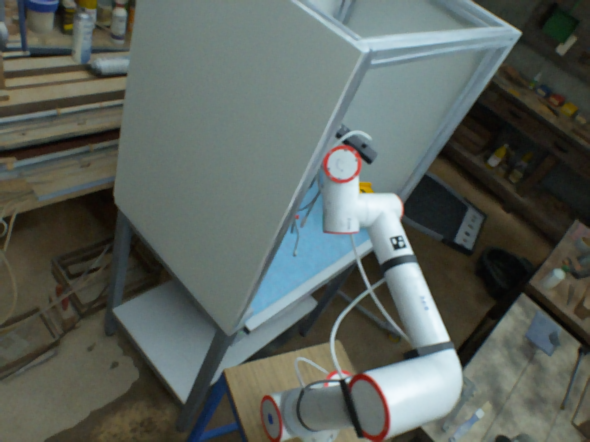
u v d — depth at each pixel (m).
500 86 3.713
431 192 2.426
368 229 1.020
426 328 0.896
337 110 0.790
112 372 1.902
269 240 1.016
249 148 0.958
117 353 1.966
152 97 1.130
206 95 0.992
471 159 4.136
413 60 0.876
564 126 3.590
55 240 2.167
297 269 1.518
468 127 4.491
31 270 2.074
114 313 1.851
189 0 0.928
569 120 3.760
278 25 0.801
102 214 2.464
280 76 0.837
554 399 1.515
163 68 1.061
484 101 3.879
